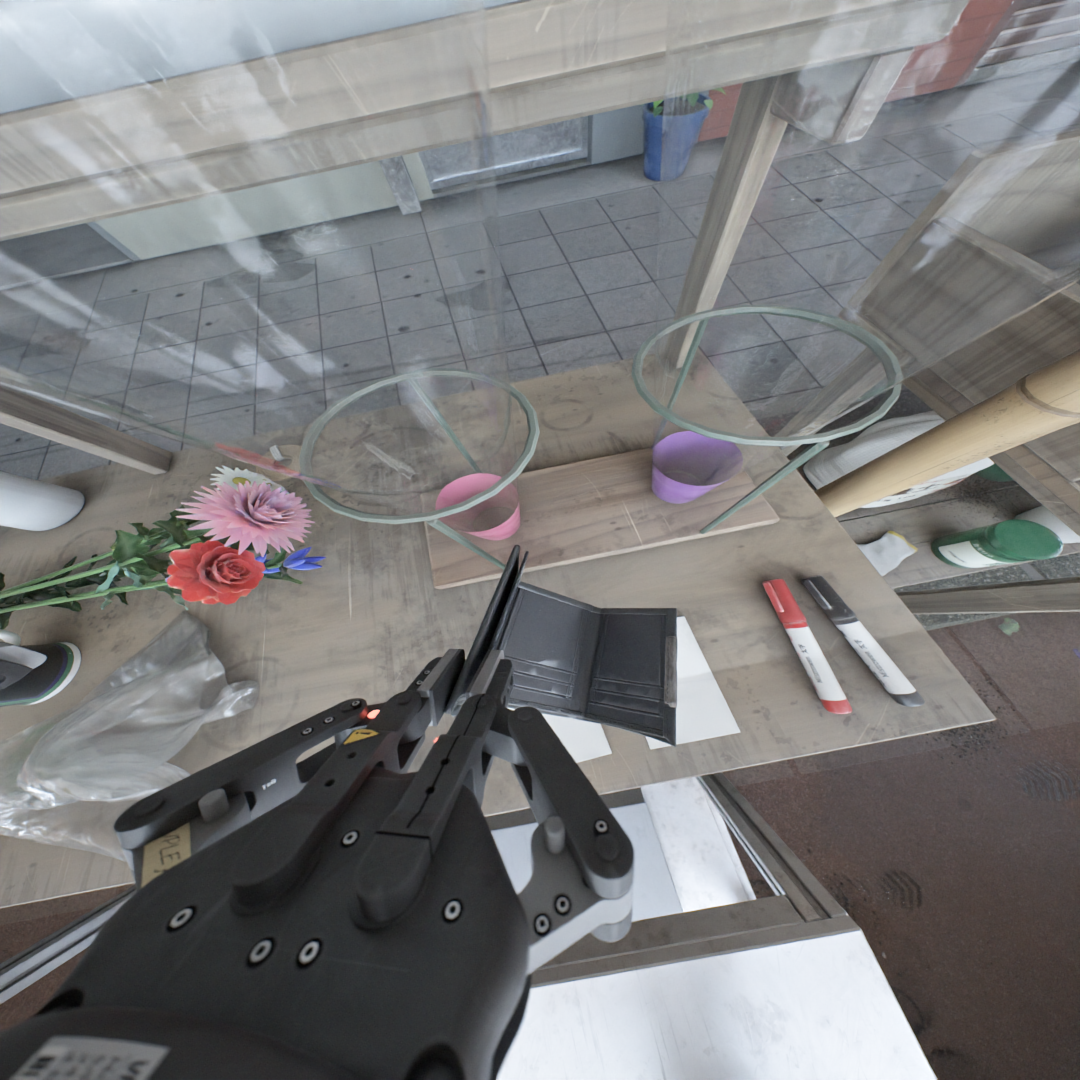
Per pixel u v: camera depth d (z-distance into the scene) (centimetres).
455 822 8.3
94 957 6.0
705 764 26.8
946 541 72.8
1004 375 33.6
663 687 22.6
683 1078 27.4
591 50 14.6
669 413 18.1
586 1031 29.0
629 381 45.9
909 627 29.6
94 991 5.6
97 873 27.6
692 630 31.3
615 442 41.6
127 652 35.8
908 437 64.4
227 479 32.1
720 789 56.4
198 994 5.6
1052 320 29.7
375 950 6.1
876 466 37.4
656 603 32.7
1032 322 30.8
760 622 31.0
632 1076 27.7
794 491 36.4
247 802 10.2
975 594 48.7
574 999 29.8
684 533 34.1
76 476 48.4
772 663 29.4
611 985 30.0
